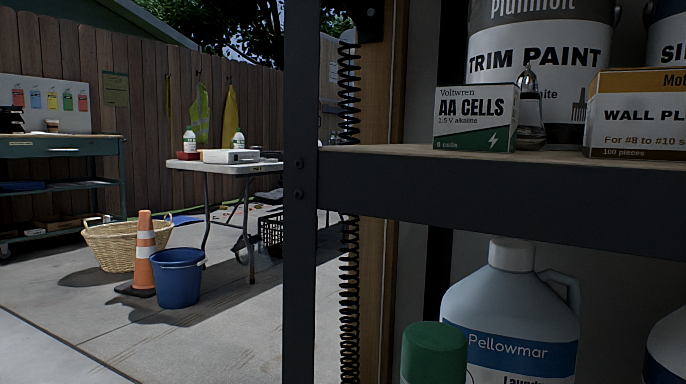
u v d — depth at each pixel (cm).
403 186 29.8
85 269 262.4
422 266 77.1
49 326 187.0
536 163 25.1
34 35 315.8
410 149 36.2
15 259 277.8
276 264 284.4
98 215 356.1
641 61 56.8
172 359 163.2
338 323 198.2
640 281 59.7
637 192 22.7
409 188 29.6
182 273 204.6
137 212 404.2
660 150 26.8
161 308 209.0
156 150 415.7
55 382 146.5
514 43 45.5
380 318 79.6
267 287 241.1
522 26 44.8
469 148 34.8
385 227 76.2
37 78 316.4
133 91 388.7
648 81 26.7
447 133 35.7
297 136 34.0
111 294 224.6
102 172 370.7
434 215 28.9
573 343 50.5
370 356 81.7
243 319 199.5
